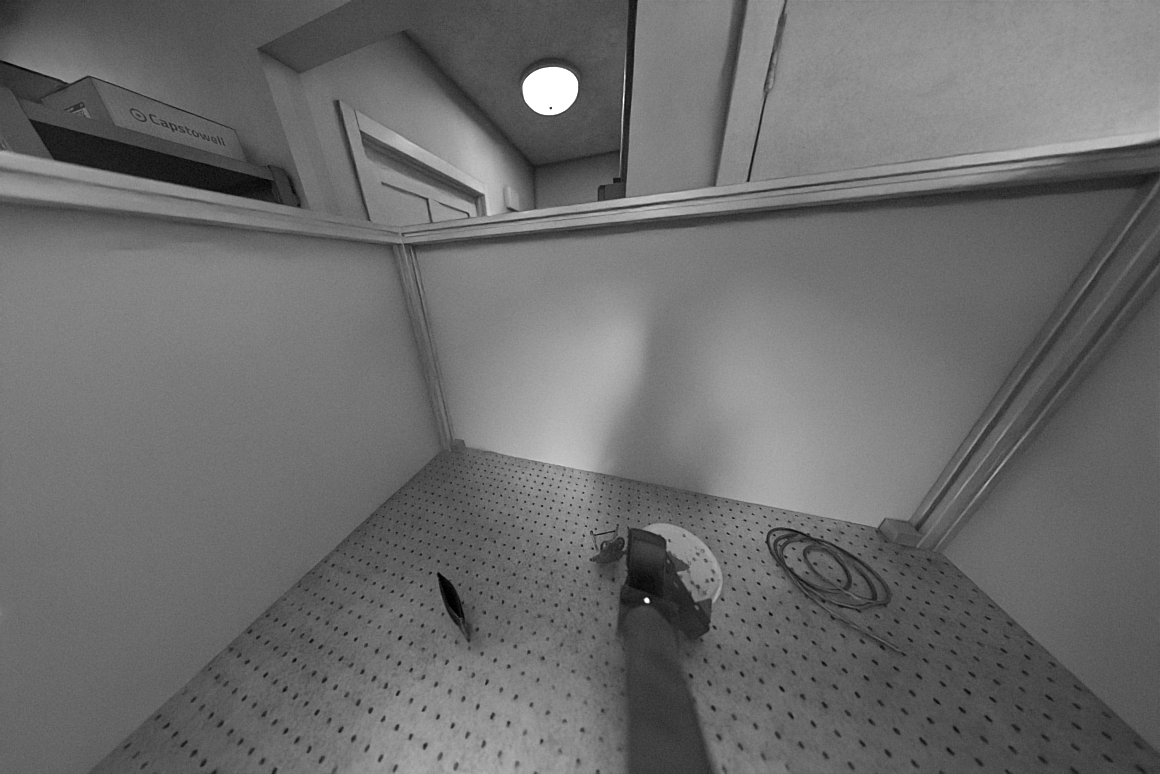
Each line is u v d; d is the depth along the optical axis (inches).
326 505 22.96
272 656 17.09
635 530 16.72
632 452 28.94
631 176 21.44
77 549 12.46
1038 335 16.26
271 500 19.29
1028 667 15.30
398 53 42.15
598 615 18.44
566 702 14.75
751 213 18.44
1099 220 14.11
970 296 16.62
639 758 5.44
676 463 27.72
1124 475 13.93
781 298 19.69
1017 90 14.70
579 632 17.87
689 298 21.61
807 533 23.54
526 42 45.74
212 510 16.52
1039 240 14.97
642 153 20.68
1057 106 14.51
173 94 32.35
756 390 22.61
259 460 18.47
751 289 20.07
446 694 15.21
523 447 33.90
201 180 31.78
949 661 15.65
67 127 19.05
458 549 23.35
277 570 19.97
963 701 14.22
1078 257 14.77
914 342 18.26
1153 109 13.70
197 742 13.95
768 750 13.03
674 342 23.26
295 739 13.93
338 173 35.15
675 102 19.03
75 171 11.00
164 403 14.48
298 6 24.32
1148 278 13.43
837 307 18.87
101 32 32.18
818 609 18.26
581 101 61.98
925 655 15.93
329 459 22.89
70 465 12.14
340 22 24.70
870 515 23.48
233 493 17.36
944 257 16.35
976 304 16.67
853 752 12.88
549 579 20.75
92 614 12.96
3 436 10.78
